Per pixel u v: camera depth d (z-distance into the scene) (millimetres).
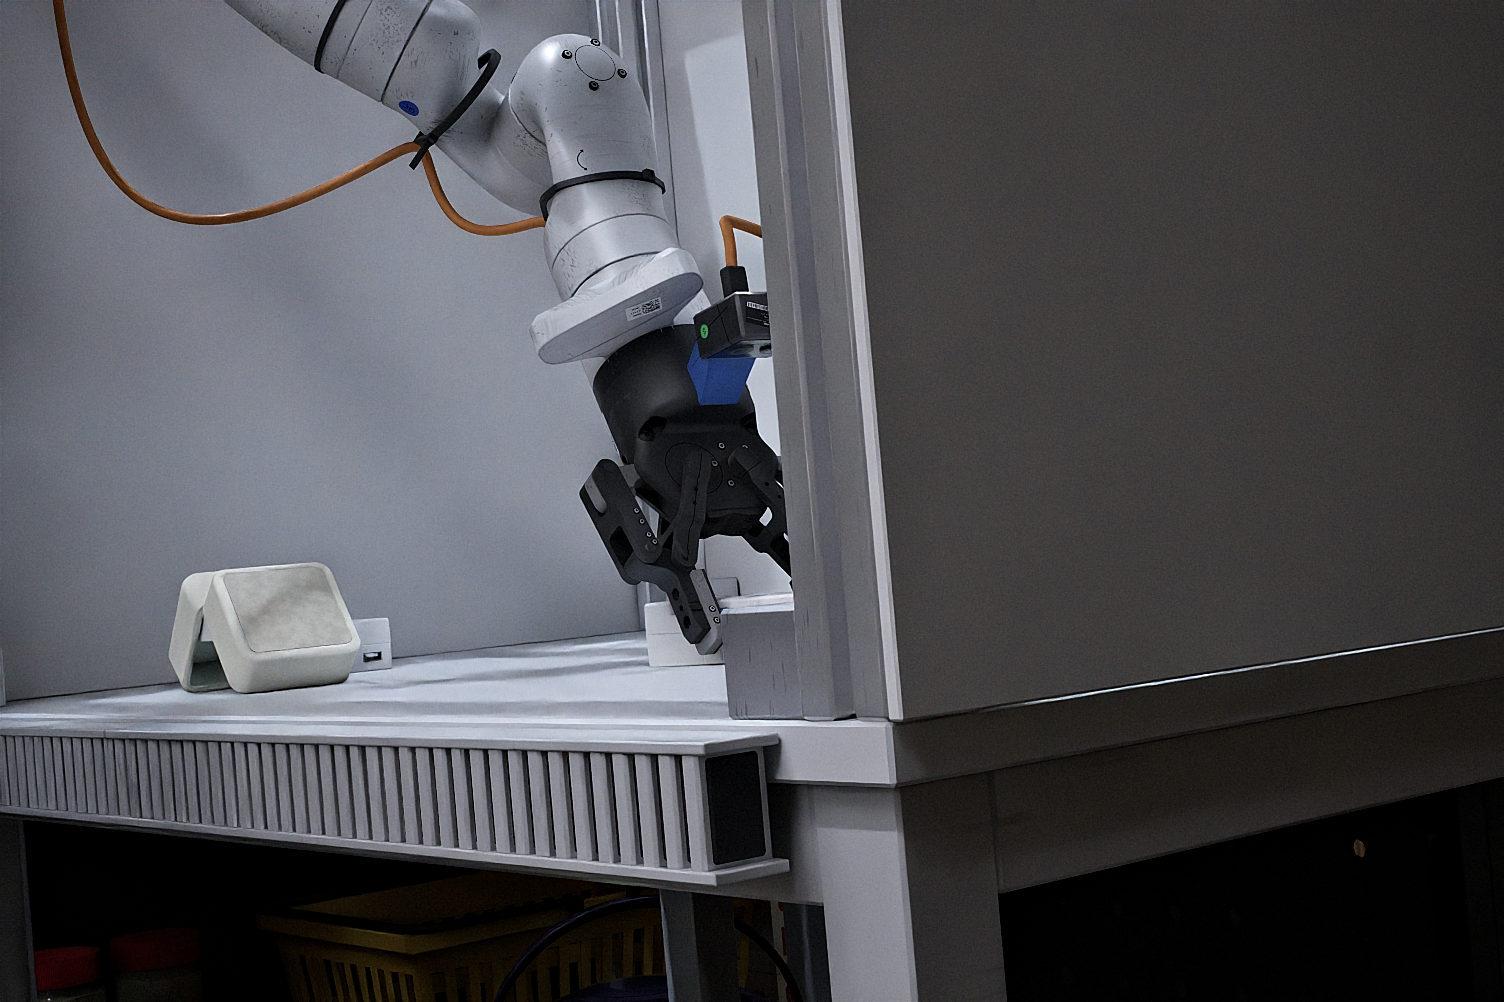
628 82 1210
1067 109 716
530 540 1651
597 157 1181
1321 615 781
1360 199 812
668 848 695
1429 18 848
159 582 1466
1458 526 836
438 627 1597
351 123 1581
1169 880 1464
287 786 896
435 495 1603
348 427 1562
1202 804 758
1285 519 772
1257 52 780
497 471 1637
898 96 670
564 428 1677
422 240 1611
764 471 1129
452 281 1625
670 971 1682
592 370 1149
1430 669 829
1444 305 841
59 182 1443
